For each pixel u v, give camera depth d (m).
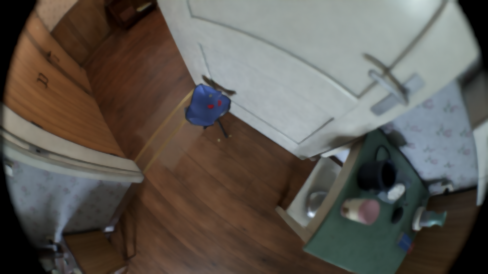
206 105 0.984
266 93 0.757
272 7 0.331
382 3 0.143
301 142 0.959
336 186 0.557
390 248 0.341
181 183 1.164
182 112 1.357
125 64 1.601
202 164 1.216
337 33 0.287
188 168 1.204
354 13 0.212
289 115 0.797
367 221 0.298
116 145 1.189
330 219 0.421
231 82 0.884
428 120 0.281
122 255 0.874
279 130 1.051
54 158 0.304
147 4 1.818
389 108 0.315
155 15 1.984
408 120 0.371
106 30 1.606
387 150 0.484
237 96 1.005
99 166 0.678
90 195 0.616
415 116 0.331
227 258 0.970
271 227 1.061
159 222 1.048
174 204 1.107
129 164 1.080
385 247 0.349
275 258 0.969
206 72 0.928
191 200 1.123
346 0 0.198
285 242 1.015
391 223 0.386
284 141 1.117
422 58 0.144
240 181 1.177
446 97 0.167
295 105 0.685
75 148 0.521
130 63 1.598
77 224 0.491
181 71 1.507
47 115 0.360
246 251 0.994
